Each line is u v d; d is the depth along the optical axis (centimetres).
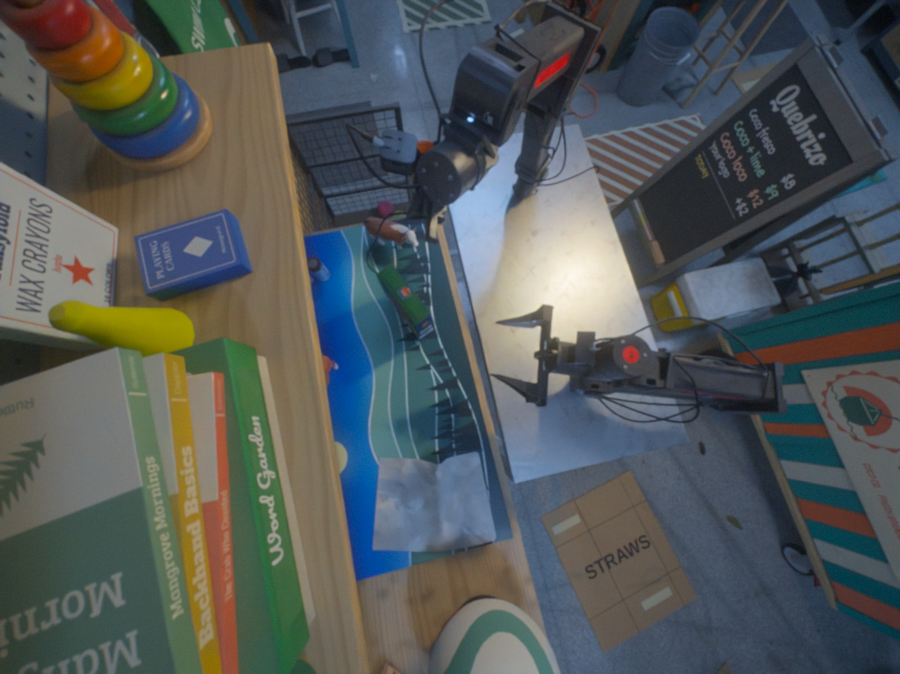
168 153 33.7
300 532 27.6
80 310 23.1
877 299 93.9
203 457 21.6
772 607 142.5
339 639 26.0
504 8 214.1
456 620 49.9
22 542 17.3
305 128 188.1
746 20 159.9
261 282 32.4
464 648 45.1
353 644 26.0
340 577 27.0
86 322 23.4
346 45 203.1
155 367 21.0
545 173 76.6
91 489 17.9
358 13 209.1
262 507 23.0
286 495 27.3
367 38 204.9
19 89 33.9
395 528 62.5
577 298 82.5
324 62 196.4
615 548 145.1
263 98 37.2
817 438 116.9
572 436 75.0
